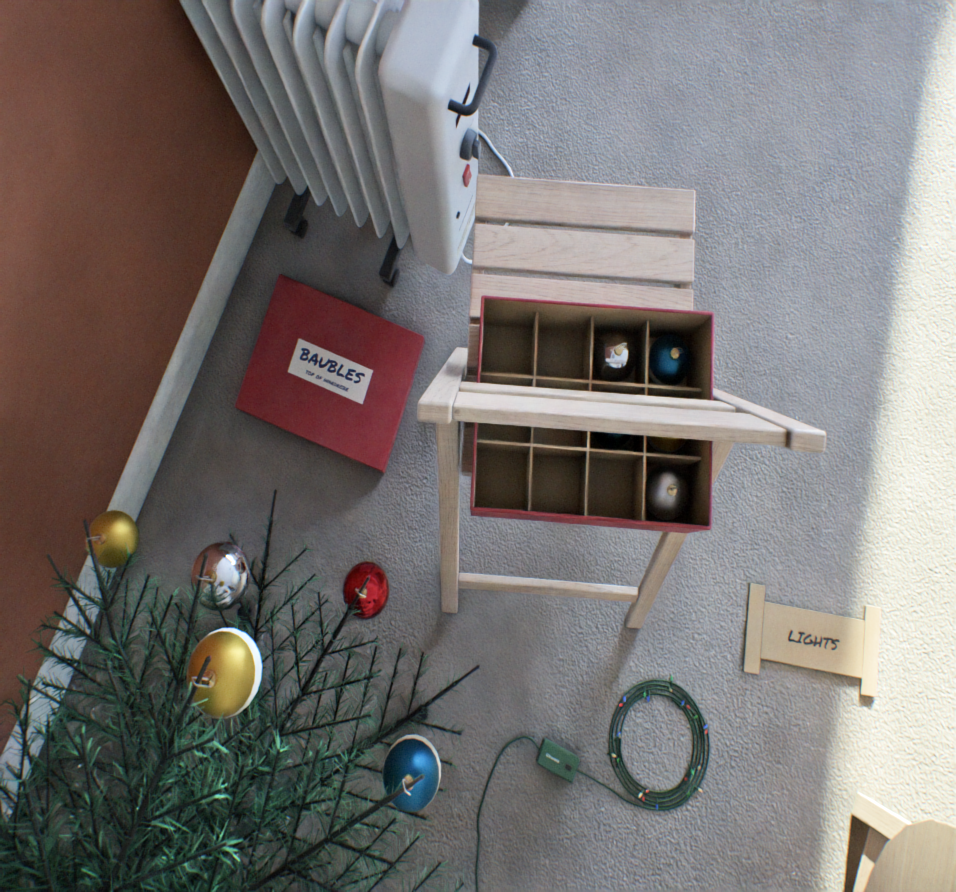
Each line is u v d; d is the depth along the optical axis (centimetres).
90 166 100.5
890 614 144.0
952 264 152.9
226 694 59.5
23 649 125.3
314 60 99.4
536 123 156.2
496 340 104.0
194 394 148.4
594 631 143.2
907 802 139.8
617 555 145.1
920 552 145.6
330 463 146.9
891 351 150.6
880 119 156.8
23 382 102.3
